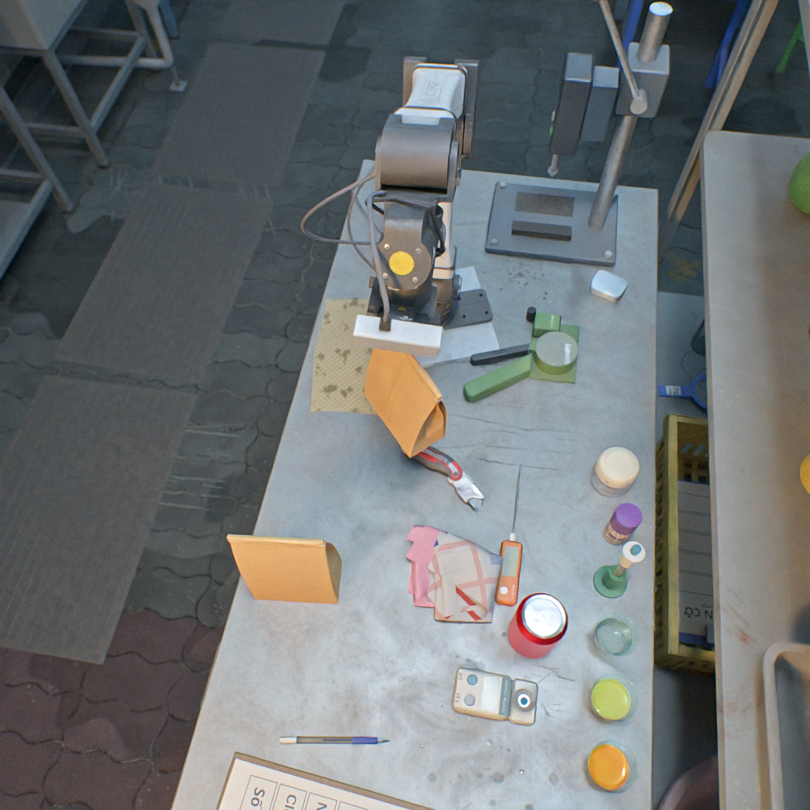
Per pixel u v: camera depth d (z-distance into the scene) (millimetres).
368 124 2686
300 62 2875
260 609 1005
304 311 2261
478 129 2651
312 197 2508
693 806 1122
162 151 2648
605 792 879
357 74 2834
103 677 1733
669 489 1221
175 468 2005
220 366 2169
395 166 675
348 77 2826
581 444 1114
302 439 1136
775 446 937
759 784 747
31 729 1681
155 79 2862
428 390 852
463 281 1265
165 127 2717
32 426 2084
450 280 1071
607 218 1324
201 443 2041
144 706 1697
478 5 3032
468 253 1315
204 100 2779
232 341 2214
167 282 2334
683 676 1221
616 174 1193
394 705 937
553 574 1015
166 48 2676
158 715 1686
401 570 1026
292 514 1074
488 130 2646
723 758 764
